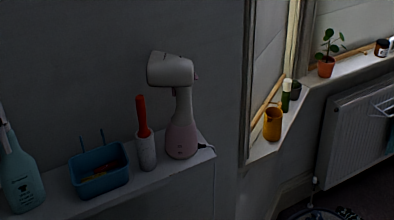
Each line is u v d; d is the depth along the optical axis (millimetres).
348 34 1985
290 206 2393
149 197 1211
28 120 898
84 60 899
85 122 975
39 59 846
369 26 2041
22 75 844
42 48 839
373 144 2328
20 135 905
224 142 1268
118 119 1020
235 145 1302
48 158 969
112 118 1010
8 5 767
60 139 962
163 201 1252
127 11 896
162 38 975
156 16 939
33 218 852
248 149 1382
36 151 944
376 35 2107
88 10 850
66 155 991
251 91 1255
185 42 1015
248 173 1529
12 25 788
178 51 1017
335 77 1885
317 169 2289
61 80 893
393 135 2272
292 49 1722
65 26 841
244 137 1295
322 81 1856
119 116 1018
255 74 1383
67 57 875
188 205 1323
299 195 2388
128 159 910
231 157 1320
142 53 966
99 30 884
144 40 952
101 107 978
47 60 856
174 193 1260
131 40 935
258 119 1503
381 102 2153
